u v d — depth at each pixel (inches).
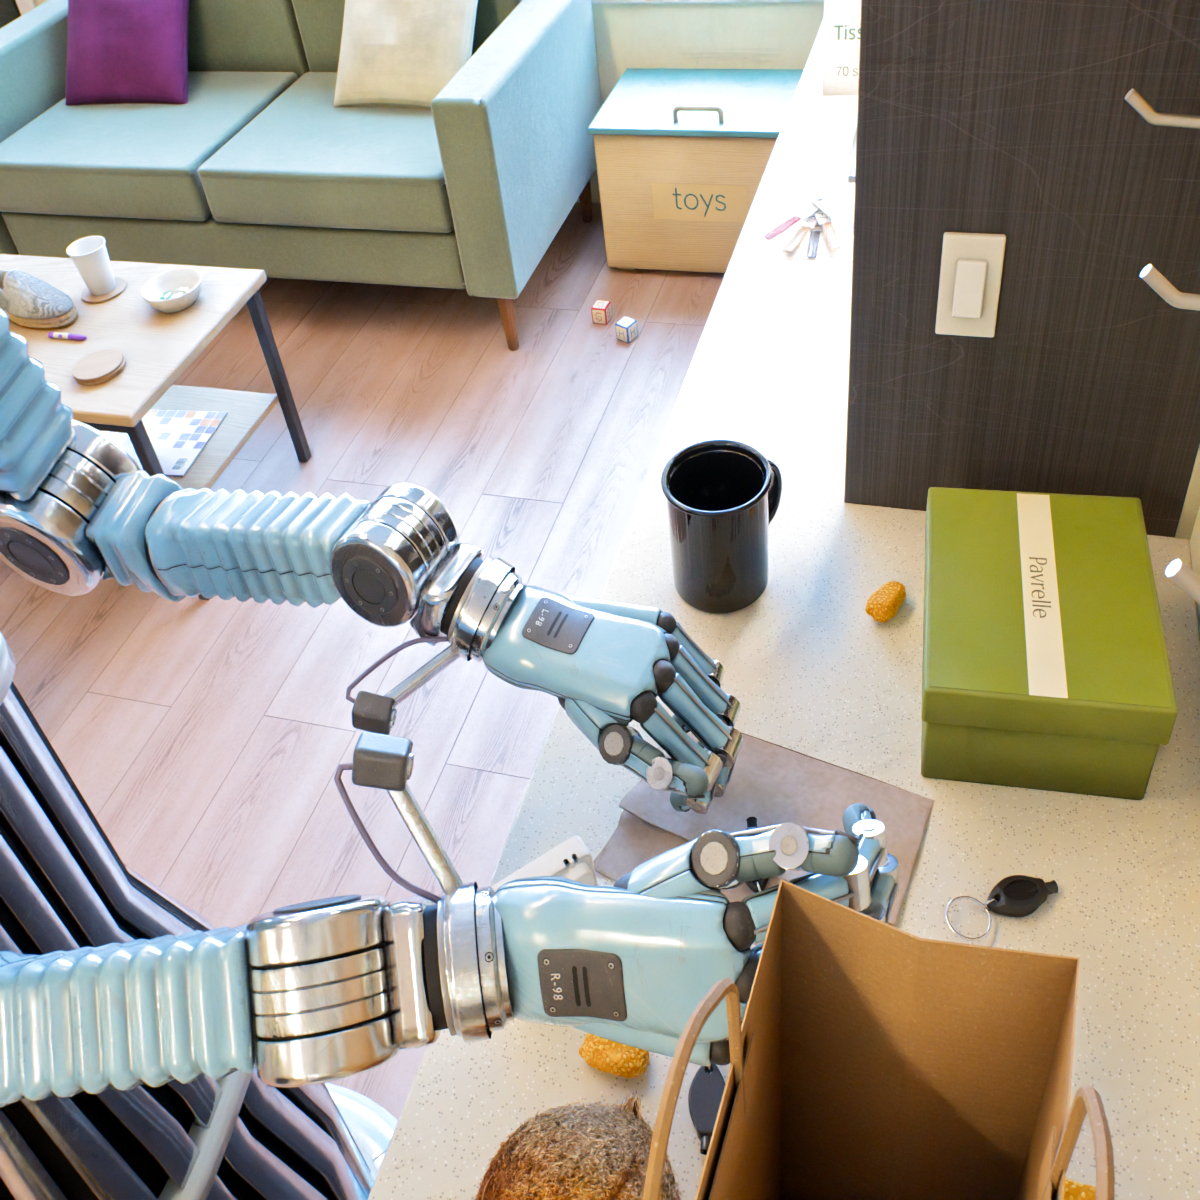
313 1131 40.64
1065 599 30.59
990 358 34.61
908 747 31.97
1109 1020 26.05
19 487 30.66
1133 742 28.73
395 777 20.31
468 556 29.96
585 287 121.78
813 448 41.81
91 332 89.45
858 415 37.15
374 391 111.71
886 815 30.33
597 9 121.89
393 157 106.74
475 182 101.21
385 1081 63.03
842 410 43.26
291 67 126.74
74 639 90.86
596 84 123.12
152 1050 20.28
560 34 111.40
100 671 88.02
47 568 32.63
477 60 103.34
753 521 34.39
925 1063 17.61
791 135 60.73
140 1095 32.12
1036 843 29.44
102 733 83.44
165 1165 32.67
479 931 20.20
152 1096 33.46
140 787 79.50
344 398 111.36
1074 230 31.53
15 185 116.76
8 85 120.74
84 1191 31.47
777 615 36.06
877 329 35.05
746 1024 15.23
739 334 47.66
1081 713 28.27
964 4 28.79
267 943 19.83
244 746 81.20
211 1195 35.15
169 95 121.72
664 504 40.43
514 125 102.78
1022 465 36.61
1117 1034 25.81
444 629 29.53
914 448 37.34
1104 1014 26.16
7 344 29.65
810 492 40.09
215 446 95.52
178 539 31.19
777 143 60.21
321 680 84.99
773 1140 20.38
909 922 28.24
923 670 30.09
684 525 34.49
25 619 93.15
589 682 27.90
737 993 13.58
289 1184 38.74
